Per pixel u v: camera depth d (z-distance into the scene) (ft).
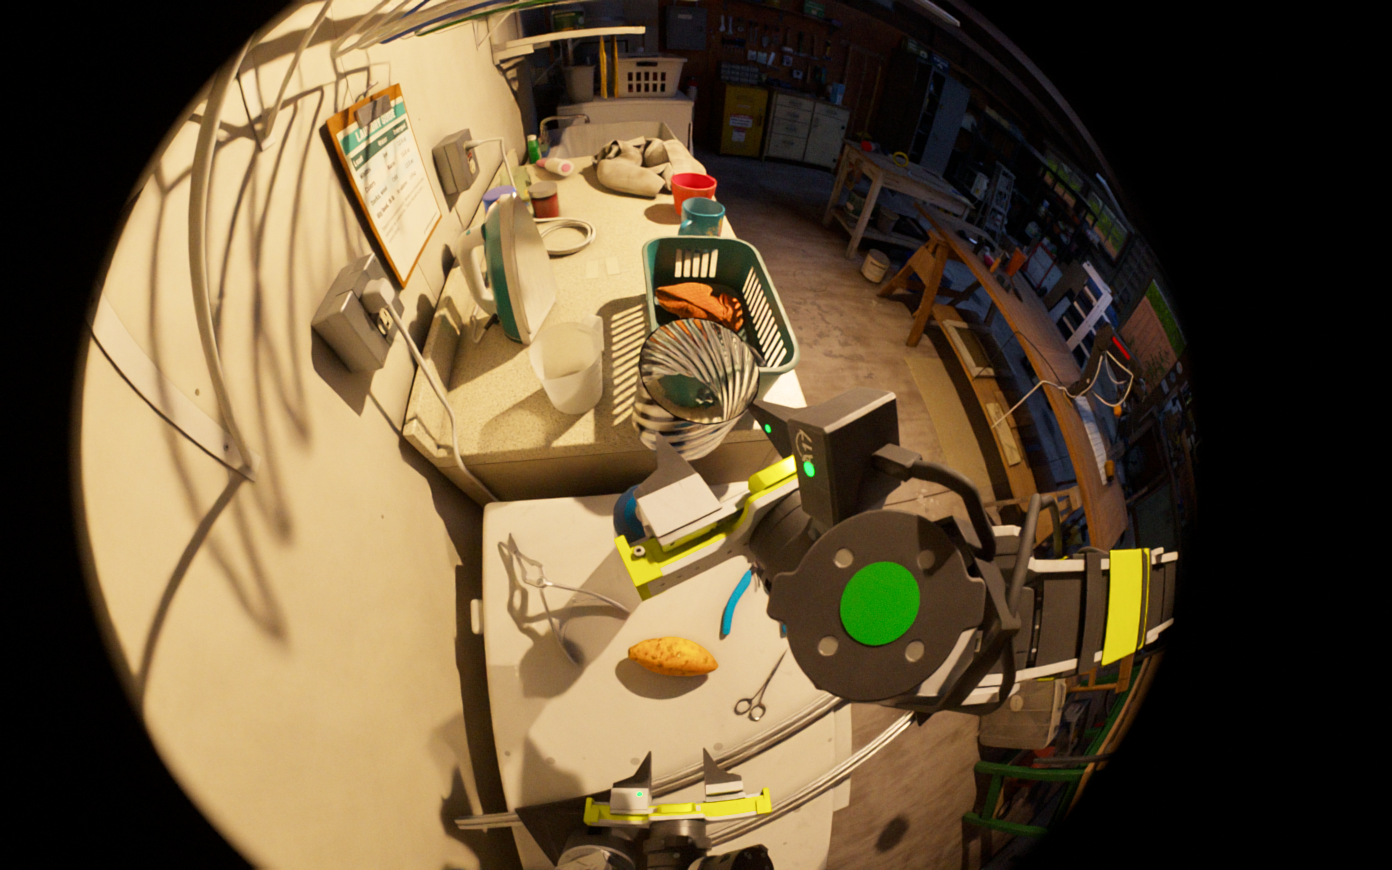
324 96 0.526
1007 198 6.577
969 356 4.673
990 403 4.310
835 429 0.380
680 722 1.382
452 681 1.661
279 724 0.473
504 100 2.730
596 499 1.851
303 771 0.449
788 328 1.625
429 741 1.230
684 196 2.414
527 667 1.499
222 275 0.455
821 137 8.105
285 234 0.685
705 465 2.146
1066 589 0.272
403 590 1.442
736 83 7.040
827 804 1.085
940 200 4.965
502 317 1.928
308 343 0.928
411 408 1.604
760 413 0.876
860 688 0.266
